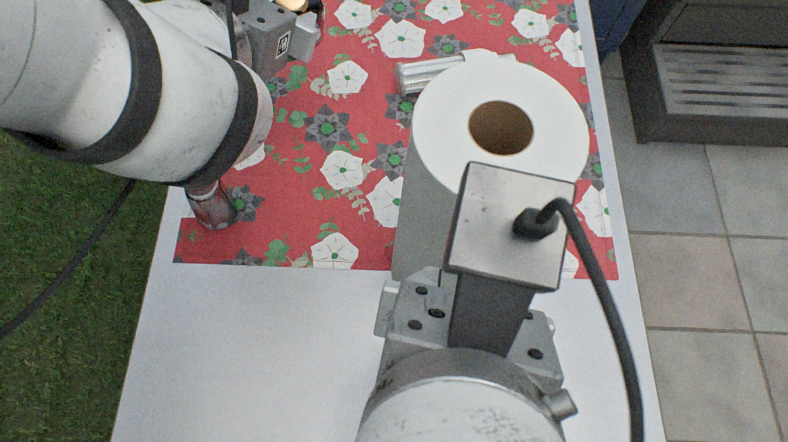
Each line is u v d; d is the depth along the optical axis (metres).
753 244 1.638
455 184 0.326
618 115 1.817
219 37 0.374
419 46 0.733
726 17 1.621
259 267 0.591
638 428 0.146
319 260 0.597
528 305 0.198
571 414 0.185
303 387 0.541
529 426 0.164
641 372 0.564
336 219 0.619
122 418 0.521
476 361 0.189
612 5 1.626
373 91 0.698
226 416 0.526
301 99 0.687
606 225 0.633
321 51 0.721
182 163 0.272
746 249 1.629
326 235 0.610
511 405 0.170
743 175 1.740
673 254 1.609
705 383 1.455
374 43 0.732
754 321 1.536
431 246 0.411
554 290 0.192
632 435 0.148
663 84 1.638
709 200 1.695
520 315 0.200
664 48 1.697
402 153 0.661
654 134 1.714
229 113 0.286
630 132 1.790
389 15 0.754
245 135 0.302
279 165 0.645
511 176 0.199
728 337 1.512
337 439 0.522
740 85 1.651
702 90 1.634
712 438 1.397
